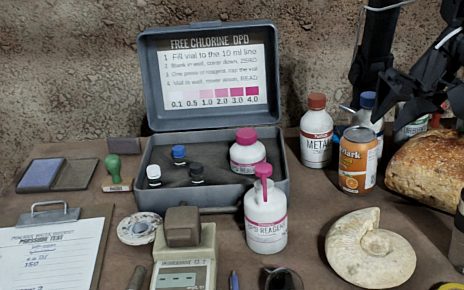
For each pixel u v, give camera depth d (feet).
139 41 3.169
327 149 3.145
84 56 5.521
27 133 5.673
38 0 5.156
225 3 5.224
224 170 3.051
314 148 3.124
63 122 5.695
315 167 3.198
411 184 2.749
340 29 5.173
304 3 5.105
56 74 5.590
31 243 2.765
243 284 2.414
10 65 5.524
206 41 3.357
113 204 3.026
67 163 3.482
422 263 2.441
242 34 3.336
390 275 2.269
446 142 2.725
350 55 5.268
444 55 2.495
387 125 3.617
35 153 3.658
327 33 5.210
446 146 2.709
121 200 3.079
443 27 5.060
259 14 5.248
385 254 2.363
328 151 3.159
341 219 2.562
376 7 3.191
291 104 5.430
